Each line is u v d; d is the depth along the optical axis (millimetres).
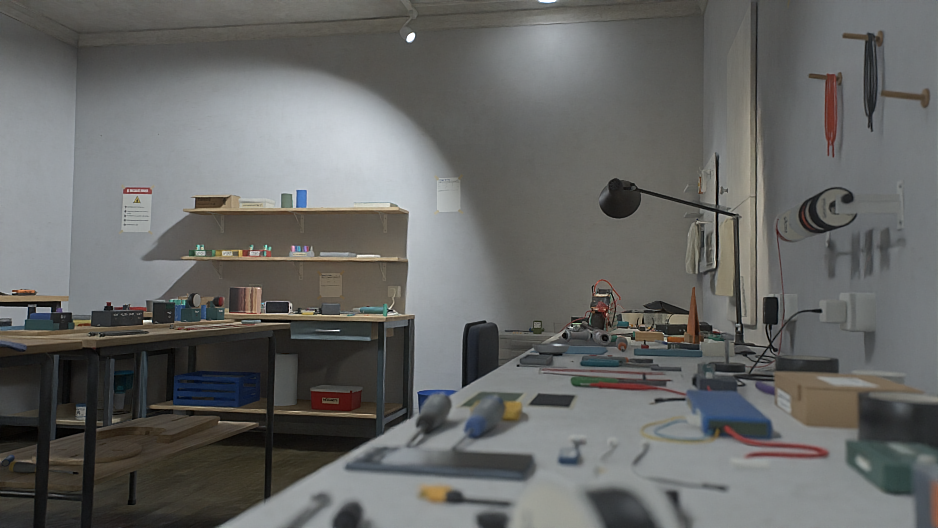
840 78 1645
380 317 4178
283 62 5017
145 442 2715
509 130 4704
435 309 4741
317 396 4424
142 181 5173
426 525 509
